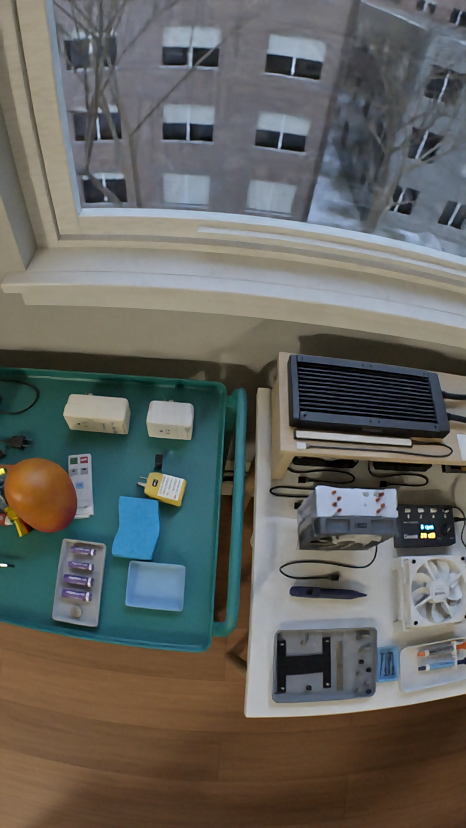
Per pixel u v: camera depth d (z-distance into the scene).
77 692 1.122
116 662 1.189
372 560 0.669
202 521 0.690
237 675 1.197
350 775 1.017
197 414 0.785
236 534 0.600
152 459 0.736
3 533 0.647
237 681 1.187
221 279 0.669
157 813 0.928
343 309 0.668
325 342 0.802
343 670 0.576
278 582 0.647
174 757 1.040
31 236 0.655
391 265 0.708
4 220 0.558
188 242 0.689
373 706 0.546
